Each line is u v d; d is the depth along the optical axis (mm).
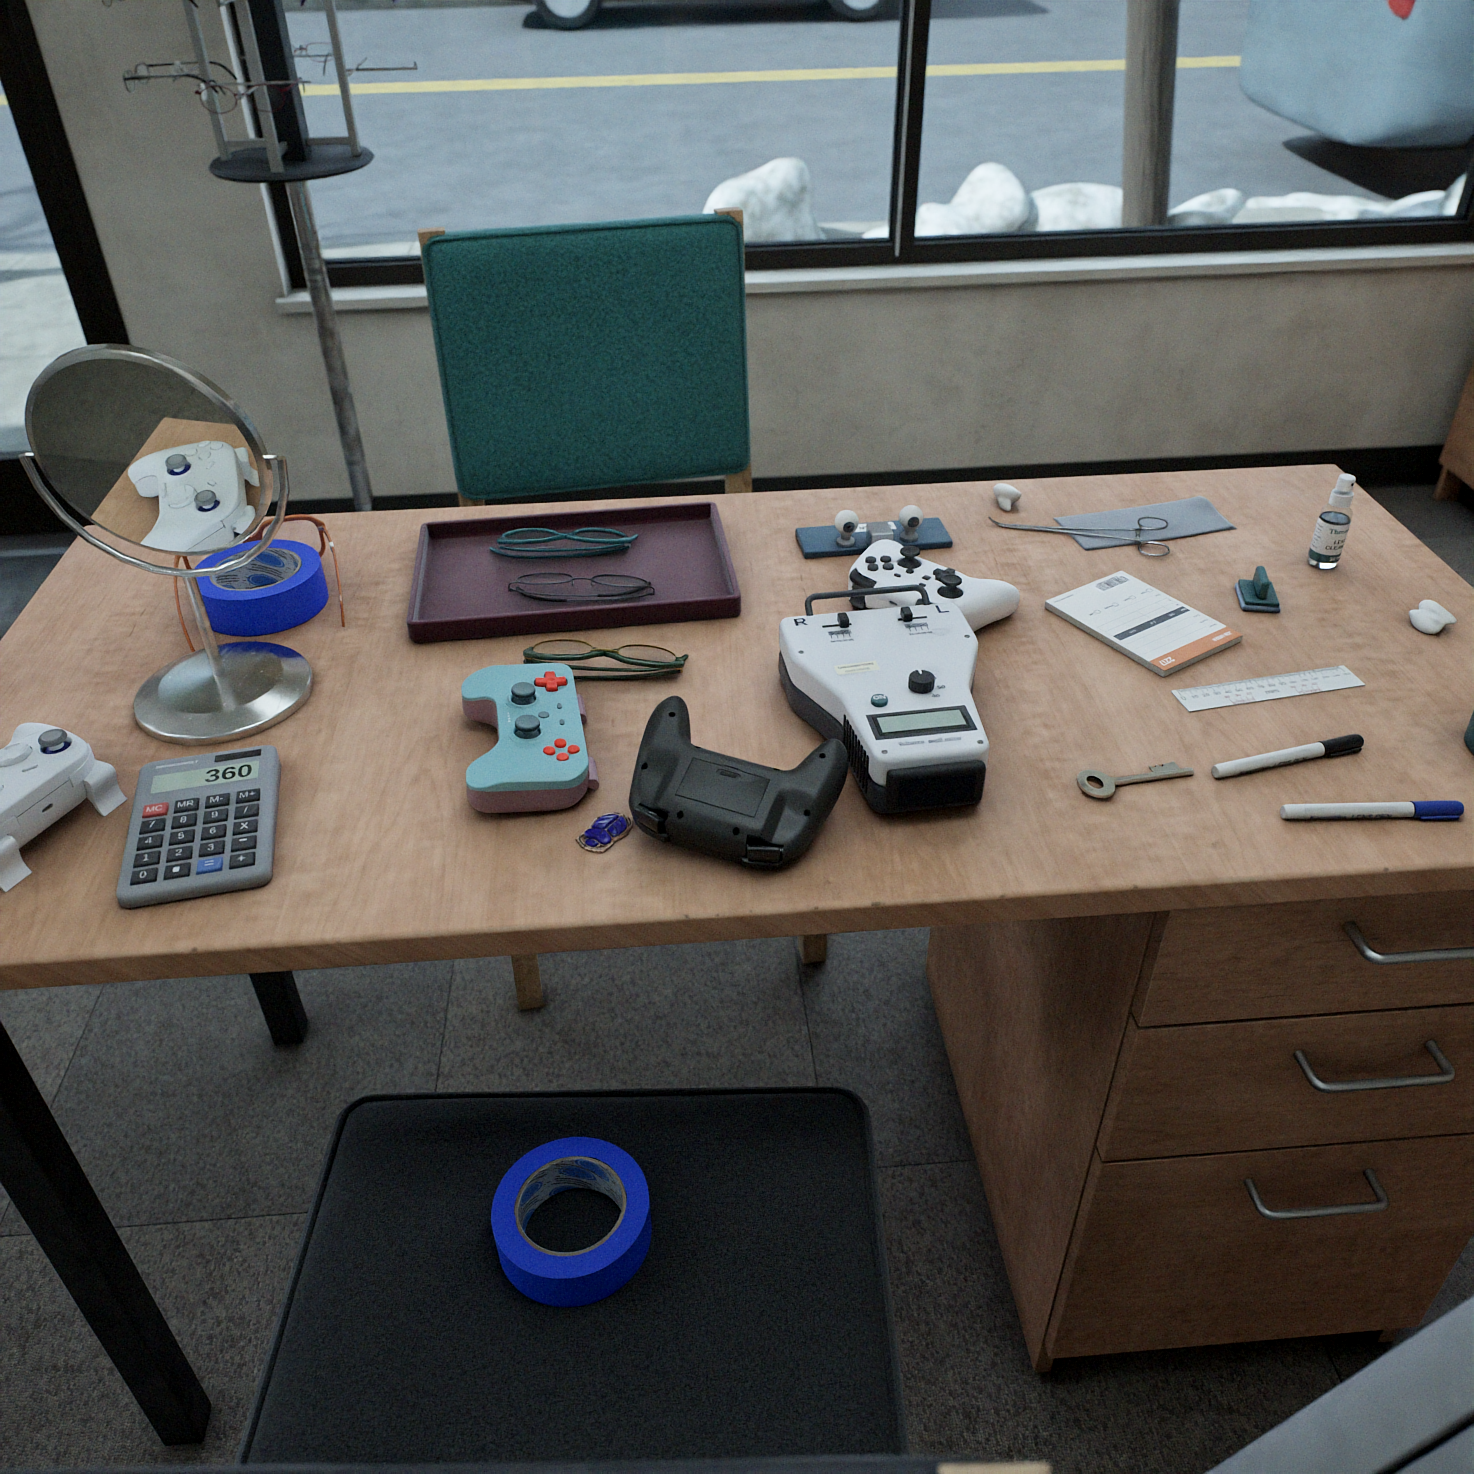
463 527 1258
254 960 823
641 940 840
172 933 825
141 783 925
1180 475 1363
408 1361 856
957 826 899
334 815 920
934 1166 1528
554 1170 945
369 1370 849
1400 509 2924
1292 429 2922
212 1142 1573
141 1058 1682
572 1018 1726
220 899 850
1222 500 1312
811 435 2838
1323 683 1035
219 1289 1415
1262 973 940
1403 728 985
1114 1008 1012
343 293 2584
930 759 879
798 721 1006
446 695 1044
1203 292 2711
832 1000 1744
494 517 1260
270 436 2740
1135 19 4102
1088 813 908
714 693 1040
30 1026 1730
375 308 2574
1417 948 937
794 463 2875
